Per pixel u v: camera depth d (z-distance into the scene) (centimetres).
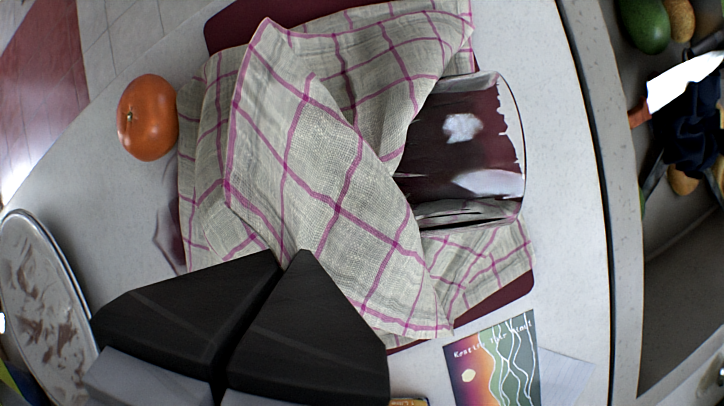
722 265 24.7
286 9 17.5
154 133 16.6
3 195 125.8
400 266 12.1
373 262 11.7
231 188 6.7
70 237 22.0
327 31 15.7
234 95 8.1
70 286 19.7
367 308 11.9
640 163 34.1
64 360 23.6
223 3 18.0
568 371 20.9
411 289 12.8
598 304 19.9
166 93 16.9
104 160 20.4
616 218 18.3
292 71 10.8
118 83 19.3
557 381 21.0
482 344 20.8
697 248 30.6
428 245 18.0
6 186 124.2
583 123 17.9
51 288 21.9
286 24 17.7
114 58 107.1
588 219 18.9
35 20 104.9
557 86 17.6
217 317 5.1
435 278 19.3
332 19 16.0
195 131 18.2
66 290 21.2
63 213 21.7
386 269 12.0
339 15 16.0
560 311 20.2
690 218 34.5
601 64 16.7
